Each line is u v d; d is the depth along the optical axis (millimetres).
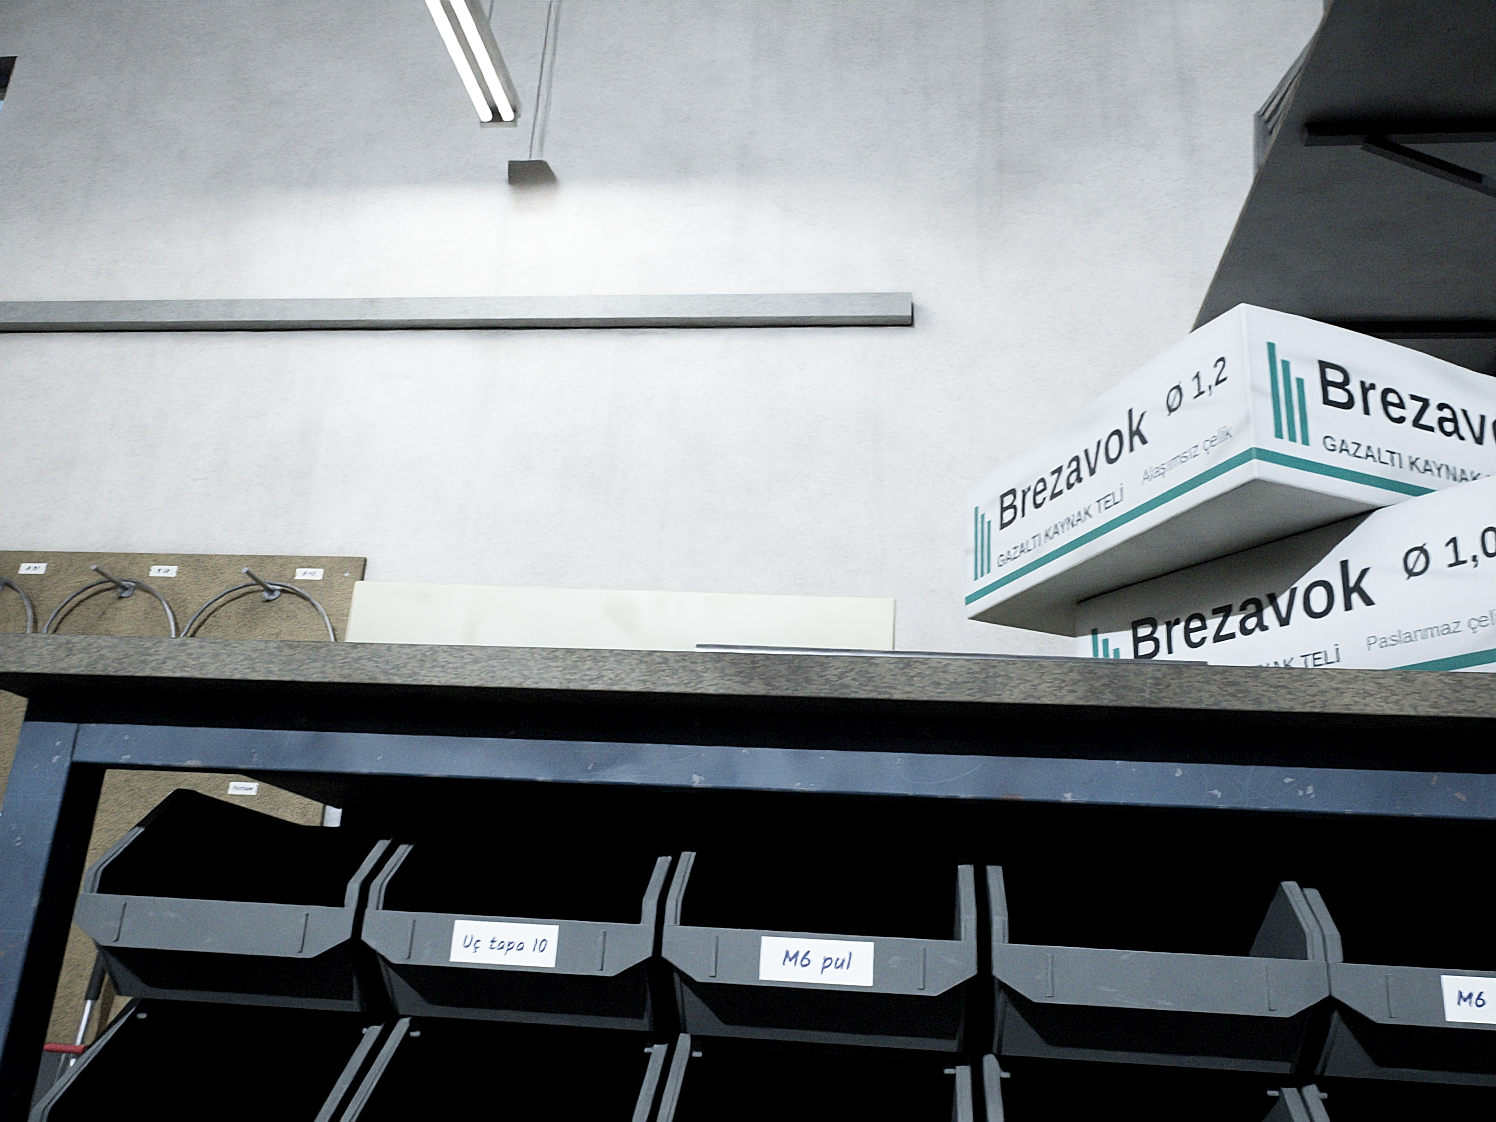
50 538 3401
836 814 995
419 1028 725
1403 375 714
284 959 693
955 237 3384
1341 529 697
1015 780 636
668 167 3567
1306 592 706
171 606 3269
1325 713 591
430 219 3603
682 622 685
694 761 658
